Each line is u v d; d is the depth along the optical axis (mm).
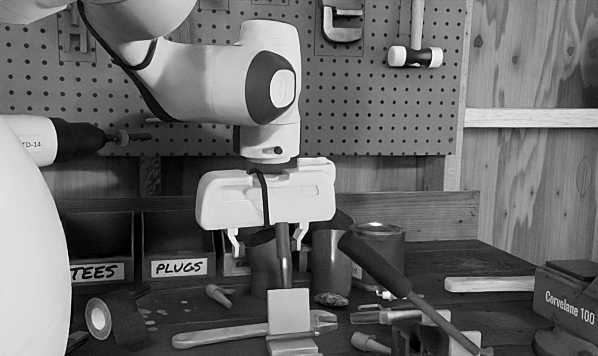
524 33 1361
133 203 1099
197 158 1217
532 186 1422
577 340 688
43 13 389
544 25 1371
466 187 1380
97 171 1172
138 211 1103
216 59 716
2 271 96
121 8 504
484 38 1339
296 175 856
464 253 1164
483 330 789
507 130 1385
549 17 1371
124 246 1092
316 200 875
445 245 1222
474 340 617
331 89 1168
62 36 1037
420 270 1043
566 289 713
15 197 104
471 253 1166
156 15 520
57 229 119
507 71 1364
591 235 1480
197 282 948
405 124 1217
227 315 814
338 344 730
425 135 1232
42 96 1042
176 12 530
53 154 734
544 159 1420
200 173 1222
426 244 1225
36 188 114
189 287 926
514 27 1353
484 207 1398
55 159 744
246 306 849
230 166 1236
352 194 1204
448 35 1214
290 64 764
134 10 508
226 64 708
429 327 651
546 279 746
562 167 1434
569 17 1383
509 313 854
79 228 1068
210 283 944
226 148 1132
